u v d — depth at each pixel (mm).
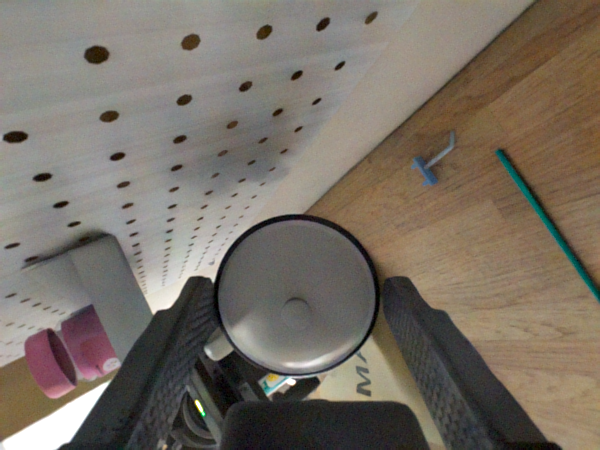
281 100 154
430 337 122
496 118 321
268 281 157
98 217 167
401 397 580
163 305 959
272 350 163
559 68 269
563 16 255
